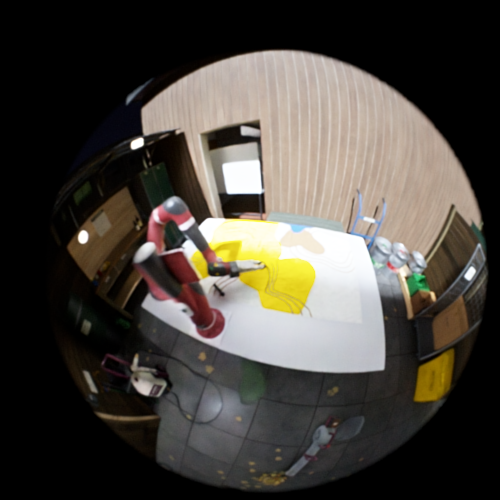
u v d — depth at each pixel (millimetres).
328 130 940
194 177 1866
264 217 3113
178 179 1916
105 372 533
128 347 1202
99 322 857
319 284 940
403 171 848
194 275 457
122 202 1324
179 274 436
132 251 1475
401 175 913
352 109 545
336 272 998
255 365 1255
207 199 2200
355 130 789
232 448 523
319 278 972
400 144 569
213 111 904
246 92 650
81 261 699
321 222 1834
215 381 1121
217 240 1325
